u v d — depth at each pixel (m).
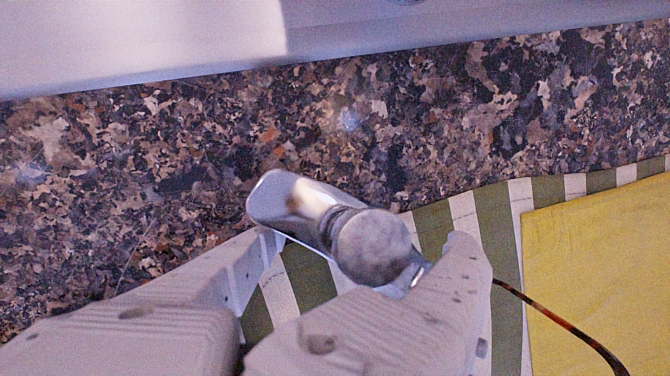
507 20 0.181
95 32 0.146
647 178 0.216
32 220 0.155
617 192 0.212
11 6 0.138
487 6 0.179
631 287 0.232
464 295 0.062
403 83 0.179
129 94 0.154
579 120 0.205
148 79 0.154
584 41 0.197
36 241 0.157
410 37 0.172
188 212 0.169
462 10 0.176
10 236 0.154
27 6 0.139
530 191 0.203
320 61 0.169
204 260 0.080
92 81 0.148
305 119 0.172
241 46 0.157
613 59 0.203
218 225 0.173
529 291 0.216
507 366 0.225
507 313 0.217
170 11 0.150
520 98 0.195
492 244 0.205
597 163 0.214
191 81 0.159
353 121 0.177
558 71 0.197
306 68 0.168
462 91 0.187
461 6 0.176
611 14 0.193
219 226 0.173
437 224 0.194
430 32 0.173
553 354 0.229
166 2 0.149
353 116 0.177
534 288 0.216
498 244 0.206
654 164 0.219
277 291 0.182
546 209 0.204
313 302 0.187
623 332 0.238
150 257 0.169
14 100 0.146
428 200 0.194
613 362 0.112
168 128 0.160
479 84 0.188
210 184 0.168
